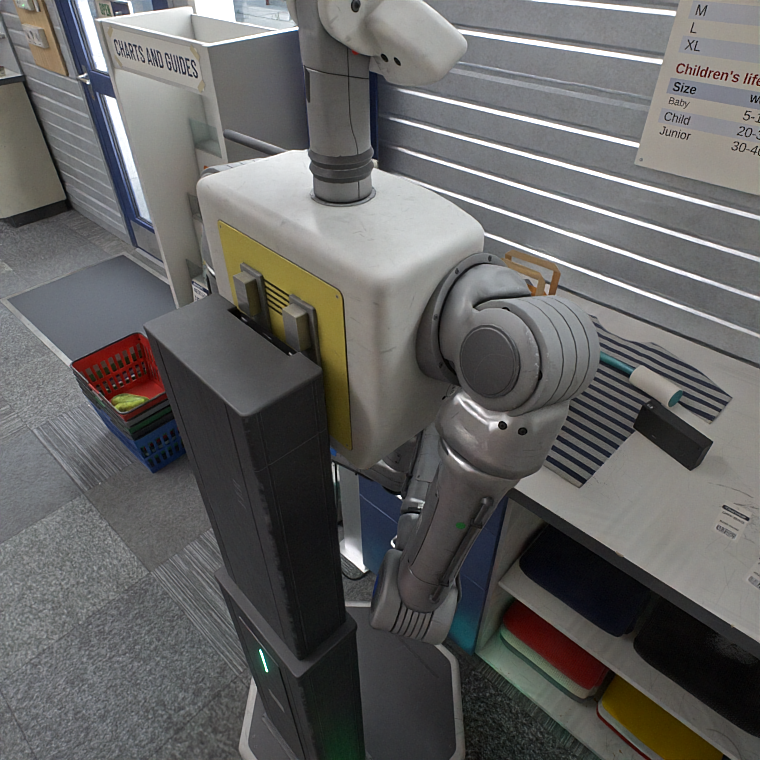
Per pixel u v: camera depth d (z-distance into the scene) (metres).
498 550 1.311
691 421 1.223
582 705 1.531
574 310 0.517
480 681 1.683
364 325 0.514
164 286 3.374
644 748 1.408
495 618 1.600
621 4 1.197
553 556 1.383
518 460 0.524
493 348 0.488
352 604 1.597
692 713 1.170
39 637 1.796
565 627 1.308
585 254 1.529
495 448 0.522
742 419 1.226
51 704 1.648
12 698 1.661
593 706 1.529
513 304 0.486
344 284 0.508
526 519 1.340
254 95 1.723
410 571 0.672
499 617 1.637
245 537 0.728
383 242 0.517
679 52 1.158
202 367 0.565
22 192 3.914
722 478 1.105
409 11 0.467
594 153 1.382
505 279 0.532
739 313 1.330
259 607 0.878
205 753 1.550
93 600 1.888
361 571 1.958
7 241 3.839
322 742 1.040
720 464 1.132
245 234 0.603
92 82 3.038
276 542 0.647
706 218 1.280
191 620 1.833
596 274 1.539
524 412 0.494
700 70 1.148
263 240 0.580
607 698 1.451
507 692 1.659
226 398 0.530
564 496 1.077
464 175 1.675
